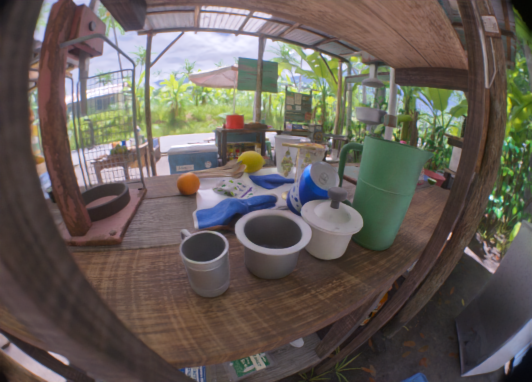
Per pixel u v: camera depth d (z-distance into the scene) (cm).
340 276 20.8
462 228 37.0
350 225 21.0
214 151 196.1
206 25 176.3
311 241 23.7
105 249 21.8
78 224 20.4
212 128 1091.2
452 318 55.1
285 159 39.1
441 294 77.4
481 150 27.4
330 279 20.5
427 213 35.8
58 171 16.4
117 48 19.4
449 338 43.5
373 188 22.7
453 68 12.9
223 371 38.5
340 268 22.2
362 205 25.1
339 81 258.5
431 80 17.7
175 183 49.7
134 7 7.9
